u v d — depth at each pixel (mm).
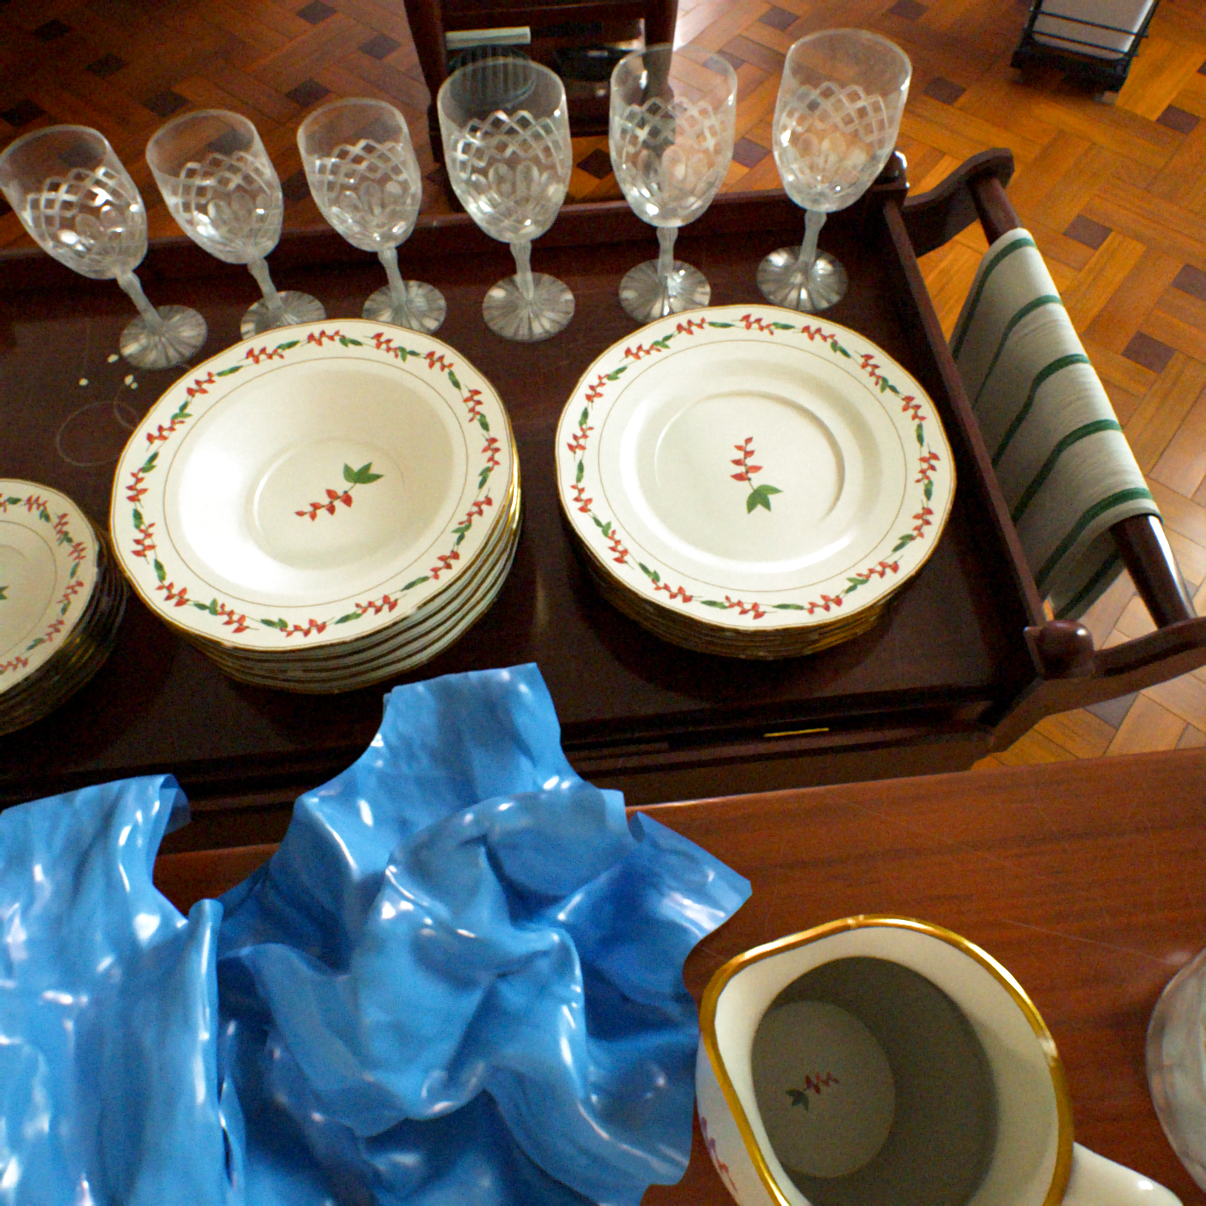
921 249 789
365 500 559
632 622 586
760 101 2060
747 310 636
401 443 573
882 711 572
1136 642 542
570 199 1908
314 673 514
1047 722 1343
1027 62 2056
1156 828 382
